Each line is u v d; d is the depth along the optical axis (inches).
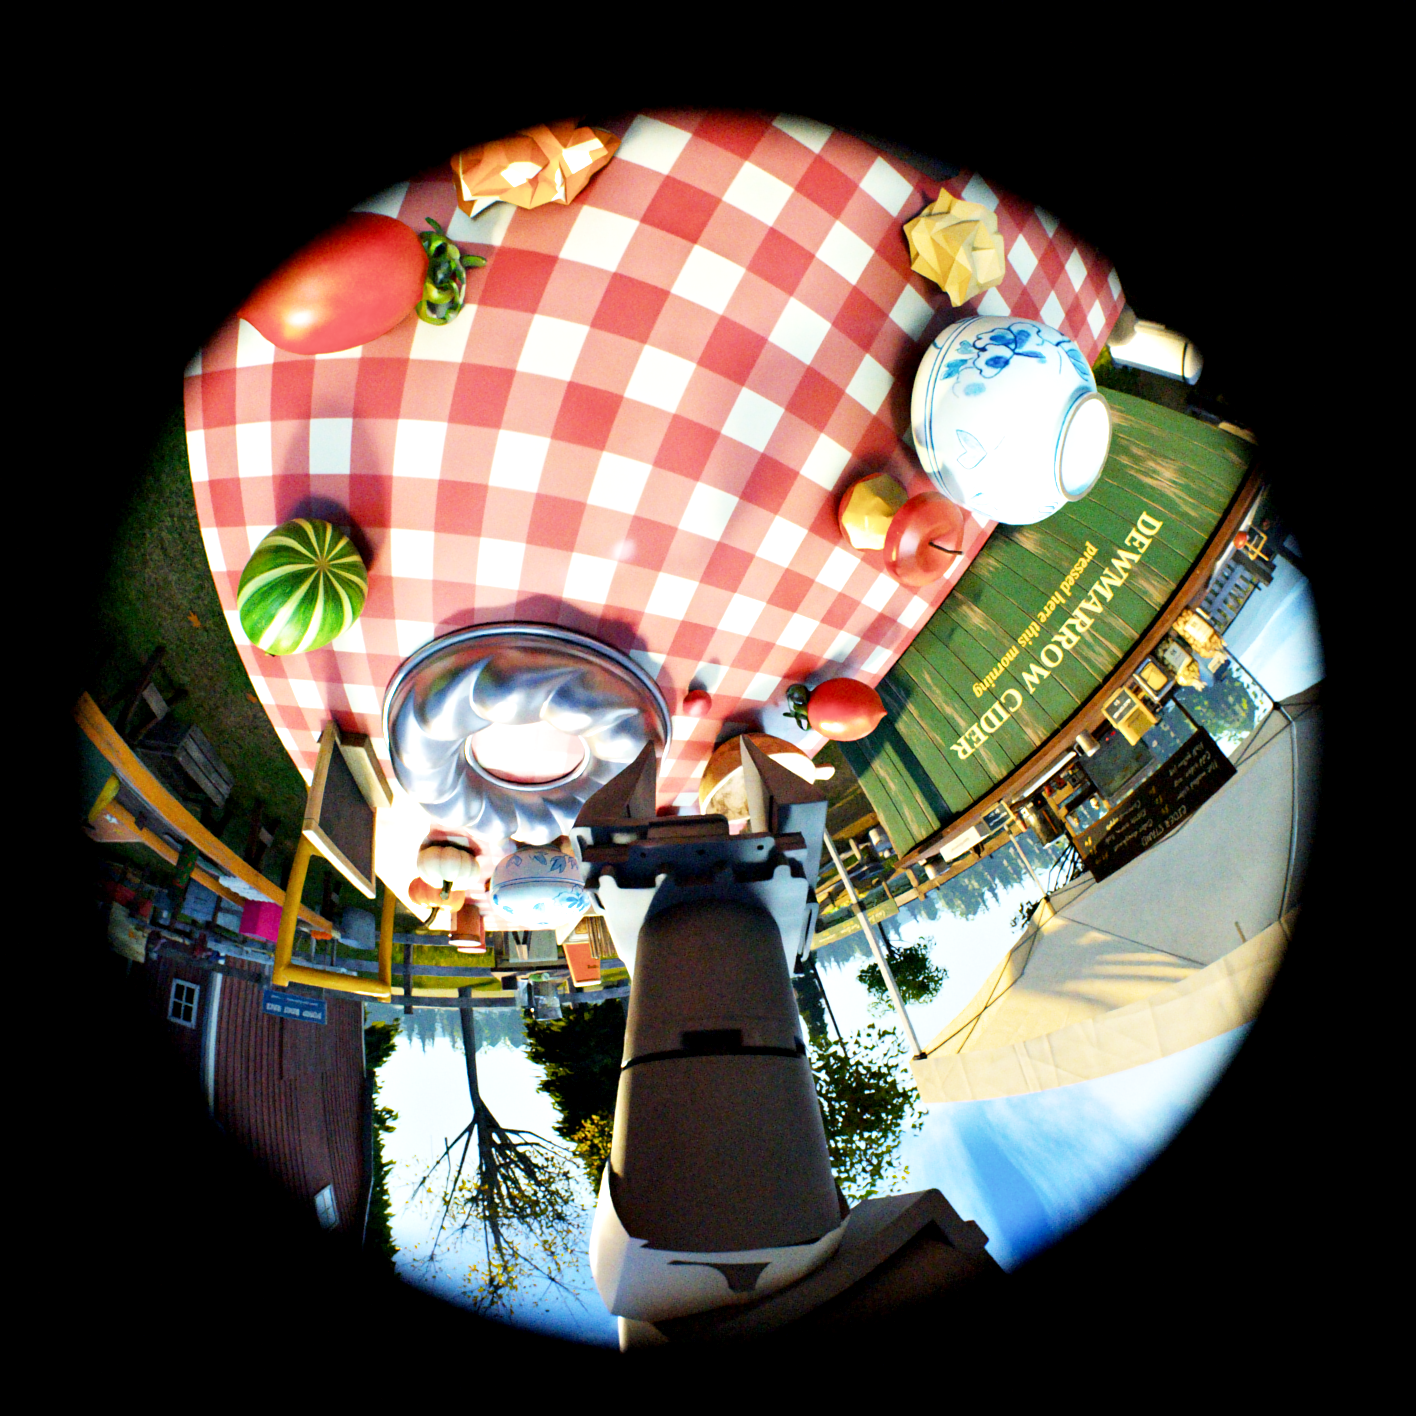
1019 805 93.06
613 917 4.73
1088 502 29.14
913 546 5.92
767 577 8.89
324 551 3.89
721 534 7.69
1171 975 25.67
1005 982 58.72
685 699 10.95
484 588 7.02
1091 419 2.73
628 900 4.59
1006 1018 47.30
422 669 7.44
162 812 16.02
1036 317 2.94
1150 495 19.39
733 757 12.04
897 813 64.73
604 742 9.85
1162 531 19.37
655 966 3.77
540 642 8.14
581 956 26.22
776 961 3.89
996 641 48.03
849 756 77.85
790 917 4.78
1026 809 96.49
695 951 3.77
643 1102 2.18
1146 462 18.05
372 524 4.88
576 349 3.91
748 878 4.56
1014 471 4.19
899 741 66.20
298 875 37.36
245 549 3.50
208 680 24.81
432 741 8.15
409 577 6.09
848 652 11.88
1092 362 3.41
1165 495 17.19
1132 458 19.90
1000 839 134.19
